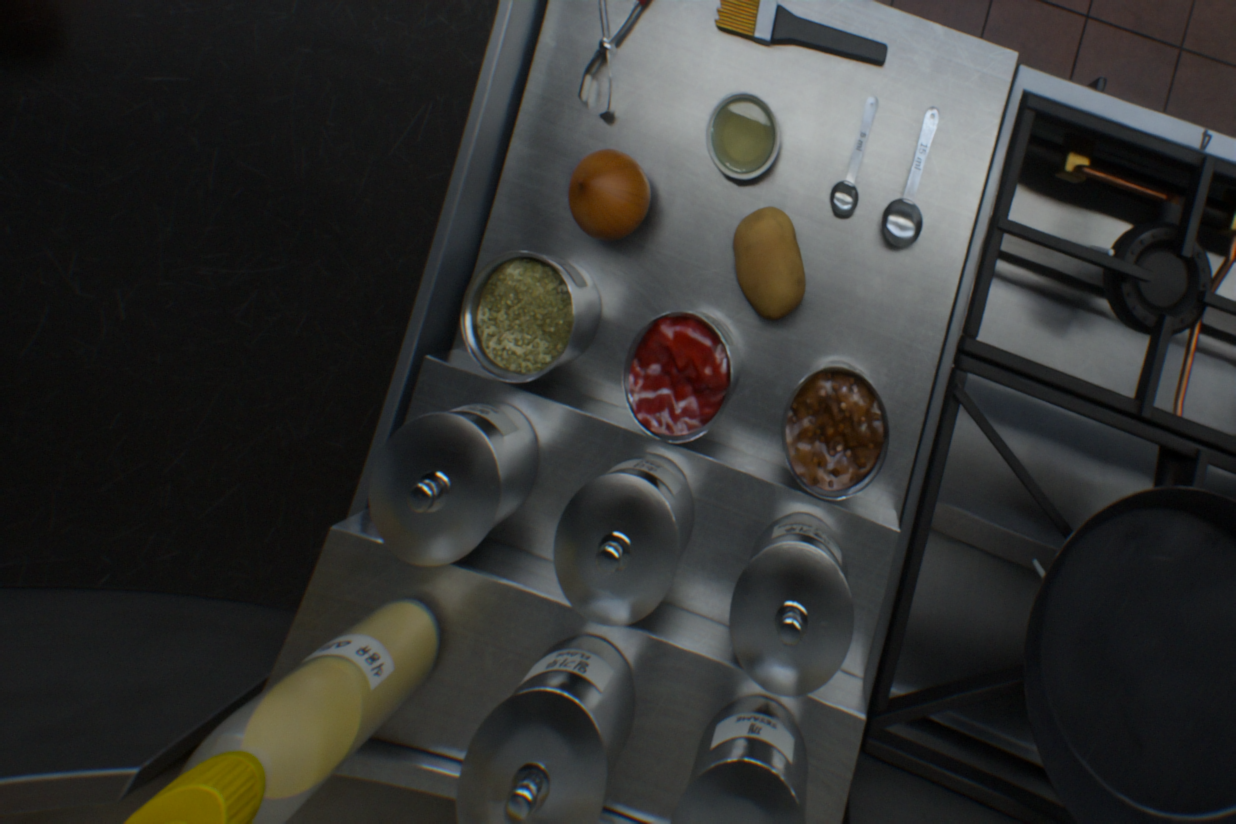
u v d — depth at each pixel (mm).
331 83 725
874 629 652
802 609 565
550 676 539
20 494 715
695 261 717
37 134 724
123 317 719
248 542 713
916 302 715
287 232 721
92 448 716
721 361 642
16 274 720
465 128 672
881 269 716
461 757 597
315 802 684
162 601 705
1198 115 1530
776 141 703
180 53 726
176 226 721
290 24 726
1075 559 703
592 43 724
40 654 654
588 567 569
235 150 723
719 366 639
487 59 674
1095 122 727
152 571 713
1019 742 893
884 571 653
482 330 652
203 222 721
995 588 898
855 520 655
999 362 721
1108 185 818
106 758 577
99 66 726
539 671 550
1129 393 904
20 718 607
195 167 723
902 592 715
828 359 714
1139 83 1533
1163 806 697
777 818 510
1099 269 865
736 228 689
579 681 541
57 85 725
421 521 571
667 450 657
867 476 640
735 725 559
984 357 722
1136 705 699
